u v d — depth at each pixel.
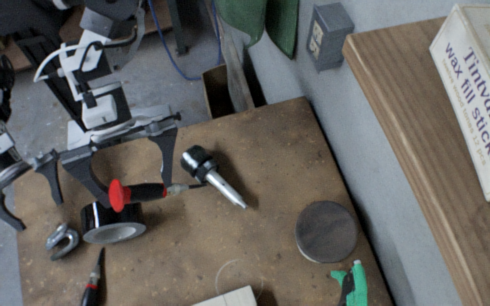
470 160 0.214
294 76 0.948
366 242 0.716
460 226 0.196
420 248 0.541
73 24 1.849
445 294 0.494
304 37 0.798
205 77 1.636
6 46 1.791
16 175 0.636
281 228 0.729
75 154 0.475
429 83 0.239
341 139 0.752
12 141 0.587
